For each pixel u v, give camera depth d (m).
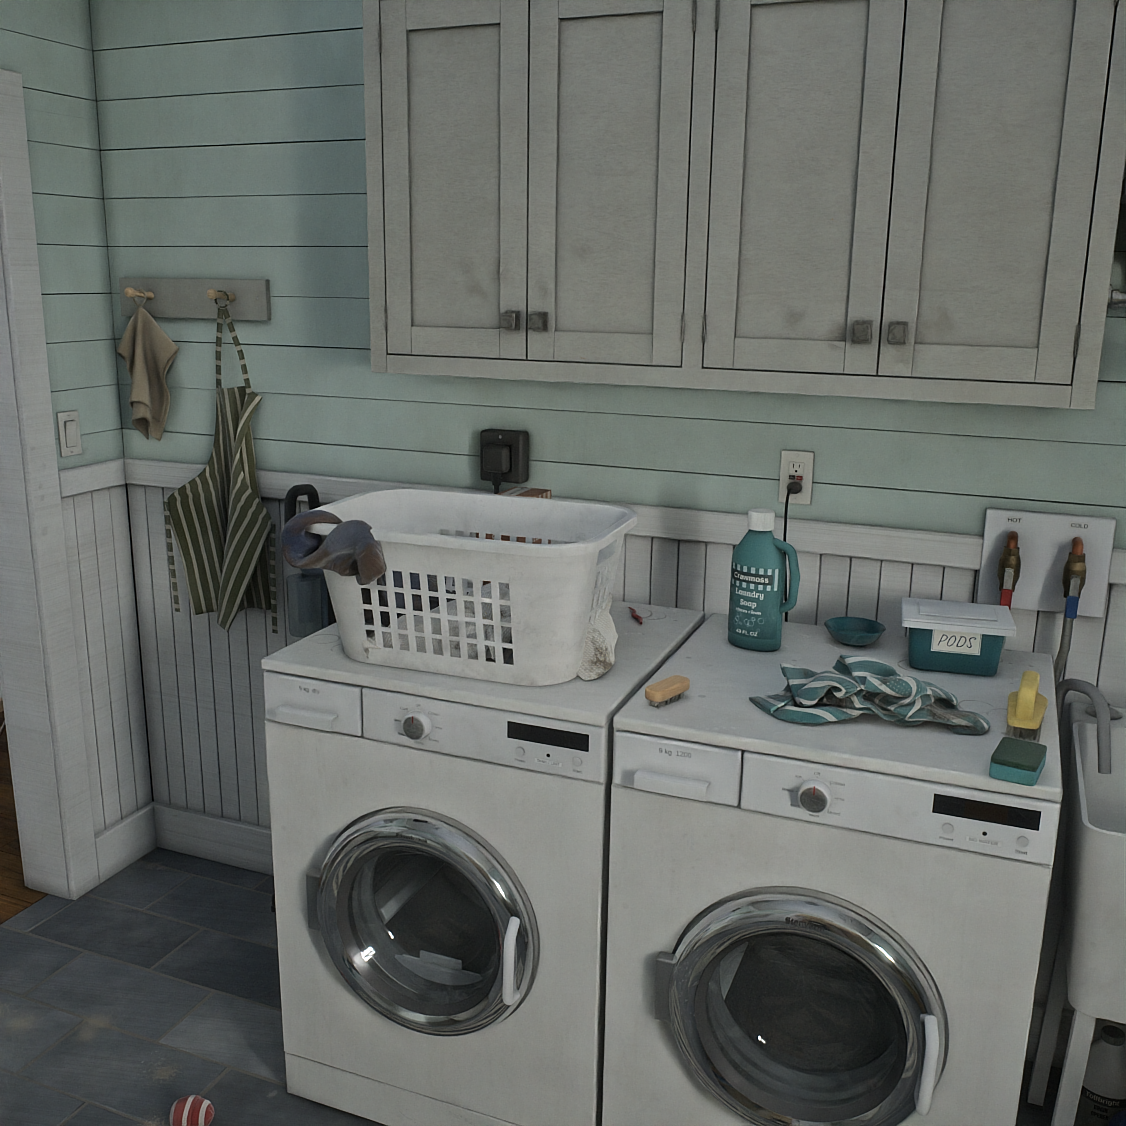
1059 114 1.787
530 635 1.931
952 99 1.840
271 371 2.850
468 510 2.280
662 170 2.036
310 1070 2.296
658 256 2.074
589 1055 2.019
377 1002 2.119
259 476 2.912
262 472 2.908
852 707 1.812
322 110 2.633
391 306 2.305
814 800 1.719
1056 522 2.208
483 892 1.967
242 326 2.852
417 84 2.184
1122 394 2.135
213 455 2.904
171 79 2.769
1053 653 2.289
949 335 1.924
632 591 2.611
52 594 2.881
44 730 2.955
